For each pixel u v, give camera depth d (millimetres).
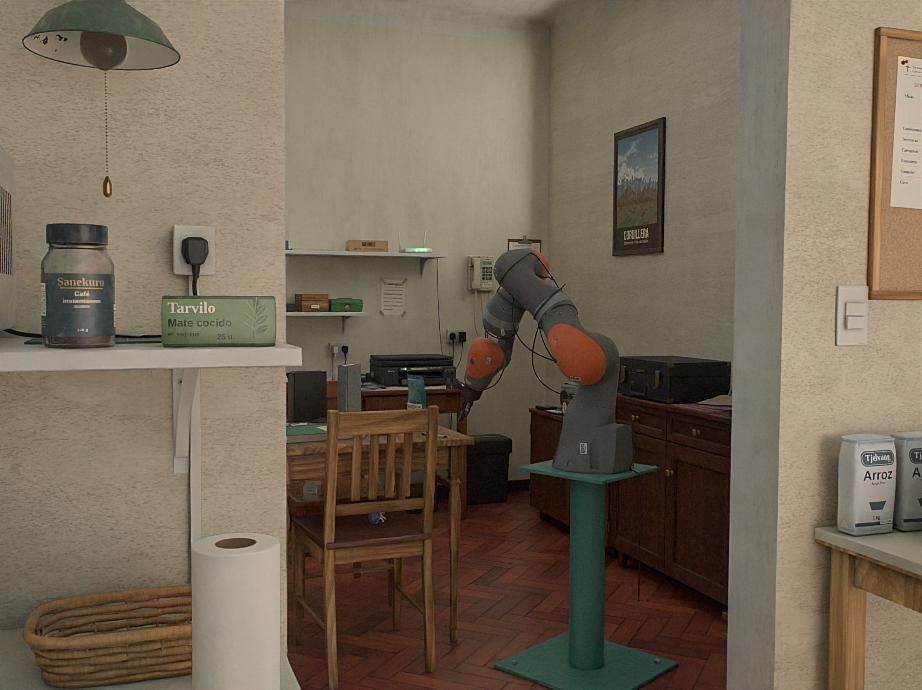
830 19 1785
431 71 5512
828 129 1797
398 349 5529
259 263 1437
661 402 3847
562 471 2958
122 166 1362
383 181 5445
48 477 1349
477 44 5602
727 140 4086
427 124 5520
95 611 1262
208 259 1377
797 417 1807
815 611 1846
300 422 3606
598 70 5182
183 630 1141
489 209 5684
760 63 1835
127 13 1150
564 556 4395
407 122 5477
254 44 1418
